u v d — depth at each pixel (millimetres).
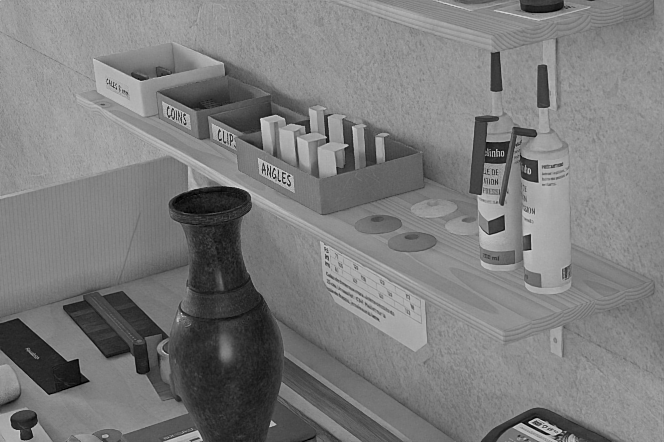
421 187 2060
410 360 2271
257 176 2133
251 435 1914
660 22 1616
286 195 2068
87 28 3111
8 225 2614
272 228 2577
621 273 1751
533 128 1860
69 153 3402
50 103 3432
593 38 1719
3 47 3634
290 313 2597
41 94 3472
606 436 1884
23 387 2431
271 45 2415
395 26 2079
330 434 2210
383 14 1687
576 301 1689
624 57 1680
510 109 1892
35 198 2617
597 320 1842
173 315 2648
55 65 3339
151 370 2450
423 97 2061
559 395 1952
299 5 2302
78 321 2627
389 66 2118
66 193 2645
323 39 2263
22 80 3569
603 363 1852
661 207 1688
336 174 2006
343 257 2375
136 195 2723
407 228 1929
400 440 2178
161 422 2190
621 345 1812
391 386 2343
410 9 1646
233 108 2346
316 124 2178
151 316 2651
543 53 1799
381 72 2141
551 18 1565
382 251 1865
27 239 2647
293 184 2040
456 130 2010
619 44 1682
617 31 1680
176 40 2734
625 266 1769
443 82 2009
